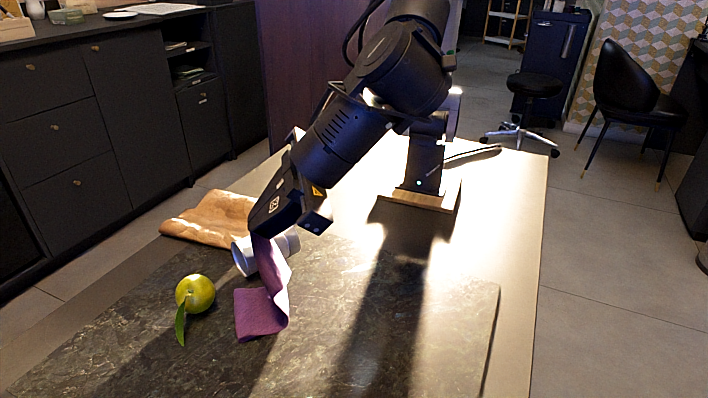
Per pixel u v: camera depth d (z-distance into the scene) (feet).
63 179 5.110
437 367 1.417
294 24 6.173
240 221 2.109
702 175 6.321
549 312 5.047
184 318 1.574
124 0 6.868
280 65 6.518
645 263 5.880
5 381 1.333
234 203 2.148
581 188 7.704
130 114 5.781
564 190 7.624
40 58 4.535
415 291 1.728
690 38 8.171
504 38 18.962
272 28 6.212
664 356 4.519
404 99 1.133
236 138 8.128
